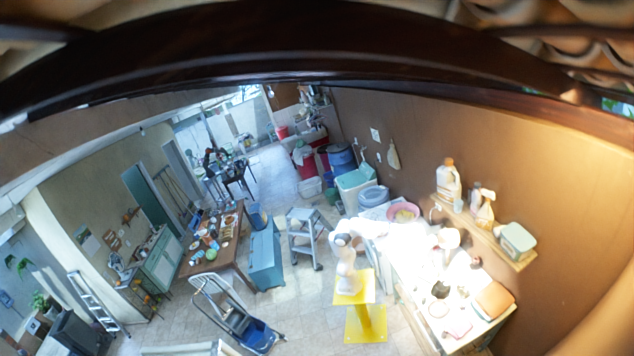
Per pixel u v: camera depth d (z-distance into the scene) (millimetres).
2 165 426
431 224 1781
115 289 2404
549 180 623
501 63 326
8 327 1552
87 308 2507
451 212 1269
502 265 1036
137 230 3421
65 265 2103
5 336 779
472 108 998
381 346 1743
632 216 232
